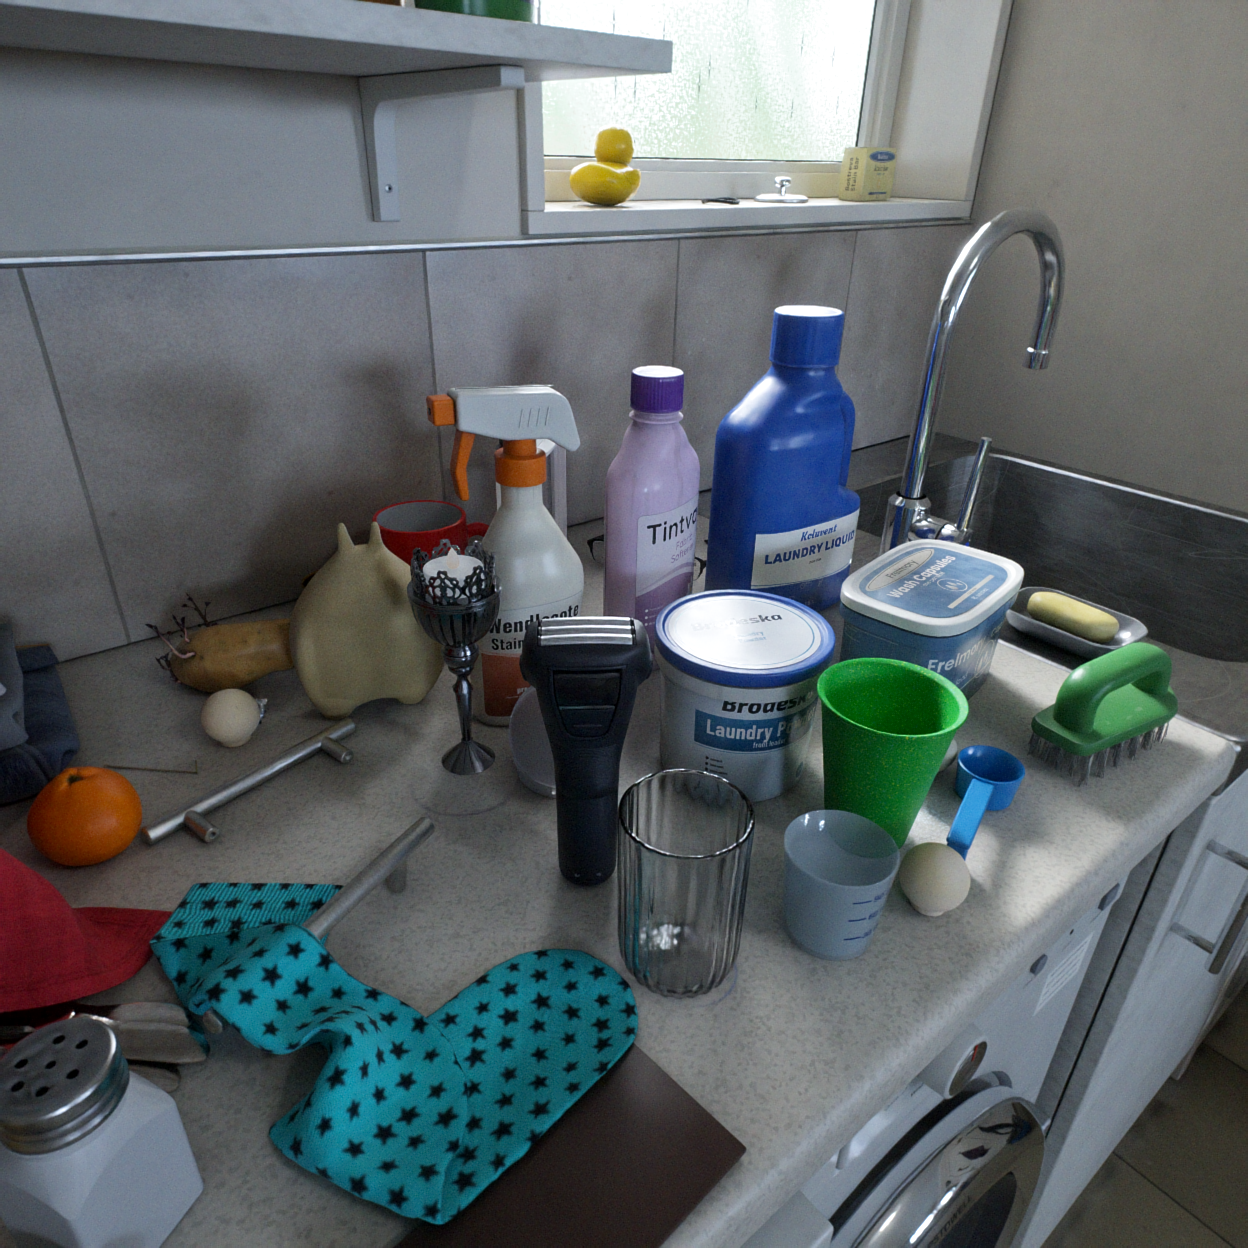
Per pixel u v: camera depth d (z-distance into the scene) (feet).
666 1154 1.214
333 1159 1.170
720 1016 1.435
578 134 3.270
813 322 2.282
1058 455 4.135
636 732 2.131
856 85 4.045
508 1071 1.330
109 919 1.581
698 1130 1.244
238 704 1.993
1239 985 4.895
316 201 2.332
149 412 2.248
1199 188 3.427
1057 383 4.045
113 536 2.307
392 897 1.645
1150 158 3.522
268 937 1.399
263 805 1.866
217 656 2.132
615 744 1.494
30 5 1.247
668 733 1.927
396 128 2.388
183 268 2.173
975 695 2.316
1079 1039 2.785
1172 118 3.431
